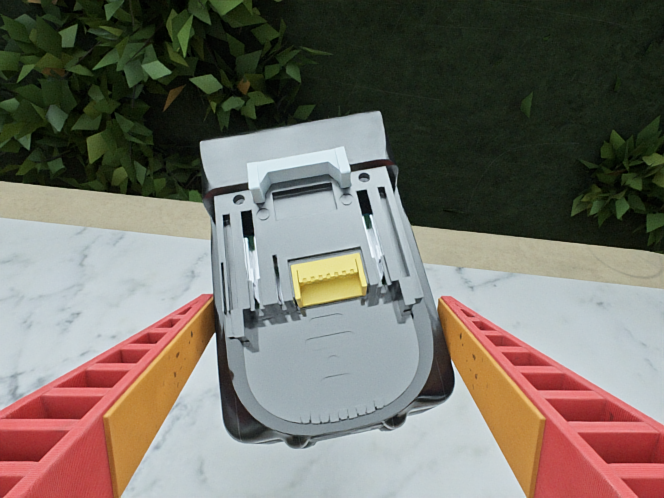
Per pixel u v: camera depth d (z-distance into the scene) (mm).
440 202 673
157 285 309
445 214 689
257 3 490
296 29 507
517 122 569
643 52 496
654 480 62
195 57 509
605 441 73
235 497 213
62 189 382
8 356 259
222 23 508
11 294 293
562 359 290
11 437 71
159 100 584
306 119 588
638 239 696
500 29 490
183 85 527
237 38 519
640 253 381
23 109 457
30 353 262
